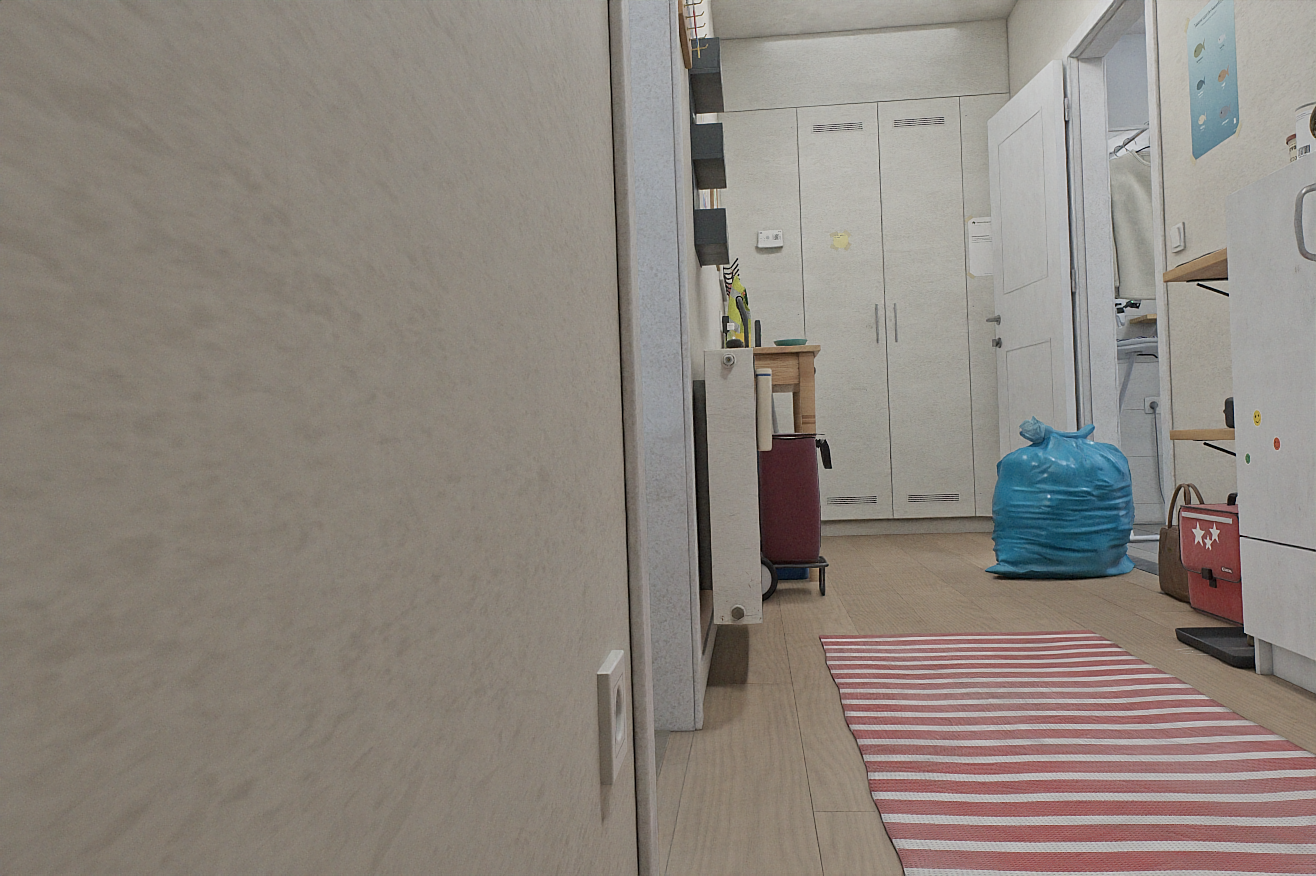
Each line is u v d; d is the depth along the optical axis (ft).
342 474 0.999
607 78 3.112
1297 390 6.064
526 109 1.920
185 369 0.729
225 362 0.785
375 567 1.076
